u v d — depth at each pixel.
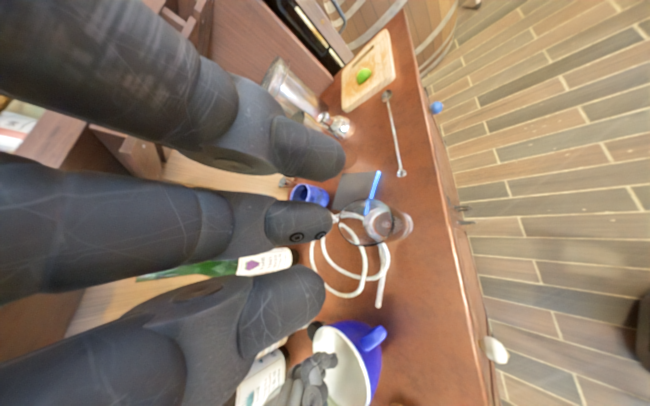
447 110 1.071
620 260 0.543
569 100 0.703
